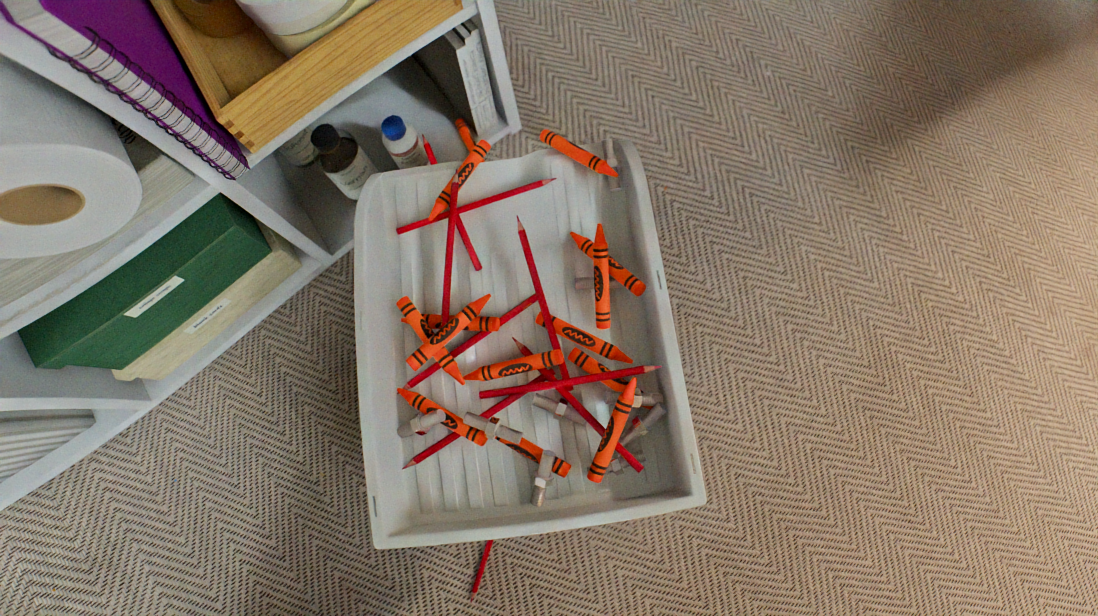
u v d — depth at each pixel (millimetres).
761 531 701
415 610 624
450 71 730
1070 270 882
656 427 522
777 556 690
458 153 822
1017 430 774
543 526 439
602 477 479
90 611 584
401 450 490
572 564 667
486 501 483
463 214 573
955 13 1072
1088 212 931
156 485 638
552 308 552
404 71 865
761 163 894
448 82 777
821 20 1017
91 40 313
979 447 761
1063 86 1038
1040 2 1128
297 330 737
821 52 988
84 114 371
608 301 537
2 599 584
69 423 591
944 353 809
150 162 441
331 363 727
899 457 749
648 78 932
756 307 811
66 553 602
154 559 607
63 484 627
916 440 759
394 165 806
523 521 448
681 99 923
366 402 460
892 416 770
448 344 531
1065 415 787
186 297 594
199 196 493
